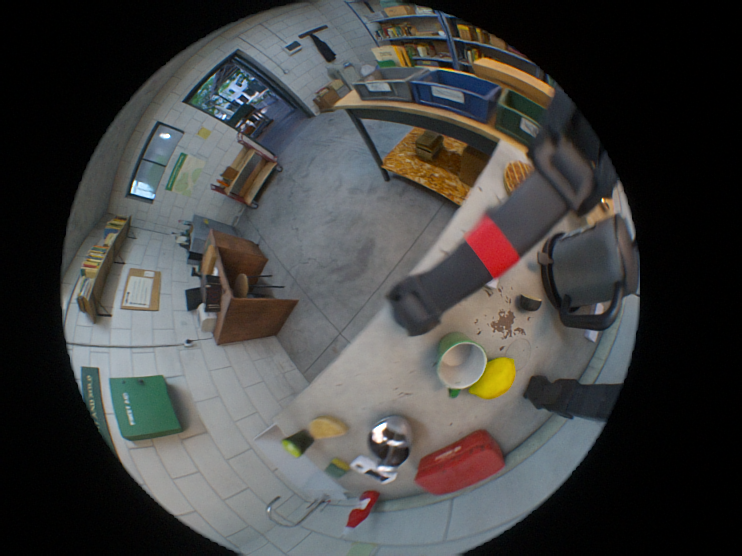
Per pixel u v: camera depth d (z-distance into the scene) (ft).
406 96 1.144
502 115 0.527
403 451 0.806
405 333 1.066
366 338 1.187
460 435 0.753
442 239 0.994
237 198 6.337
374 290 4.262
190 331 3.241
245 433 2.283
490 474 0.340
